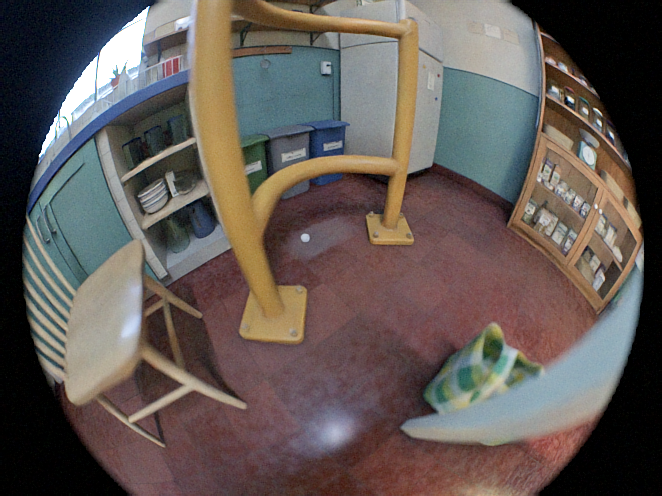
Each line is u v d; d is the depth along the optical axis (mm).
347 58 990
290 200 1329
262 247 497
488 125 1079
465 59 799
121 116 267
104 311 212
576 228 712
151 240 666
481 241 1024
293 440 413
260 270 516
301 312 704
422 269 879
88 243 349
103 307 218
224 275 866
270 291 587
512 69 527
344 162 784
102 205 357
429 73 895
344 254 953
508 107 817
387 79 924
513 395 126
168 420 367
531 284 764
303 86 1141
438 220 1162
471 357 364
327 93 1294
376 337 663
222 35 134
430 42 694
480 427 140
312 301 775
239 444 378
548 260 891
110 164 324
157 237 778
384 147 1290
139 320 219
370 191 1408
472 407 200
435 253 952
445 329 662
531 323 602
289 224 1130
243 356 605
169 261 809
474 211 1275
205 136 259
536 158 698
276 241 1028
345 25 352
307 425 452
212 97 214
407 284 822
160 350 565
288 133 1032
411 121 638
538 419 62
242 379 545
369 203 1283
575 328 477
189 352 586
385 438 412
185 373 321
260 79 923
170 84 318
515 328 607
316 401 510
